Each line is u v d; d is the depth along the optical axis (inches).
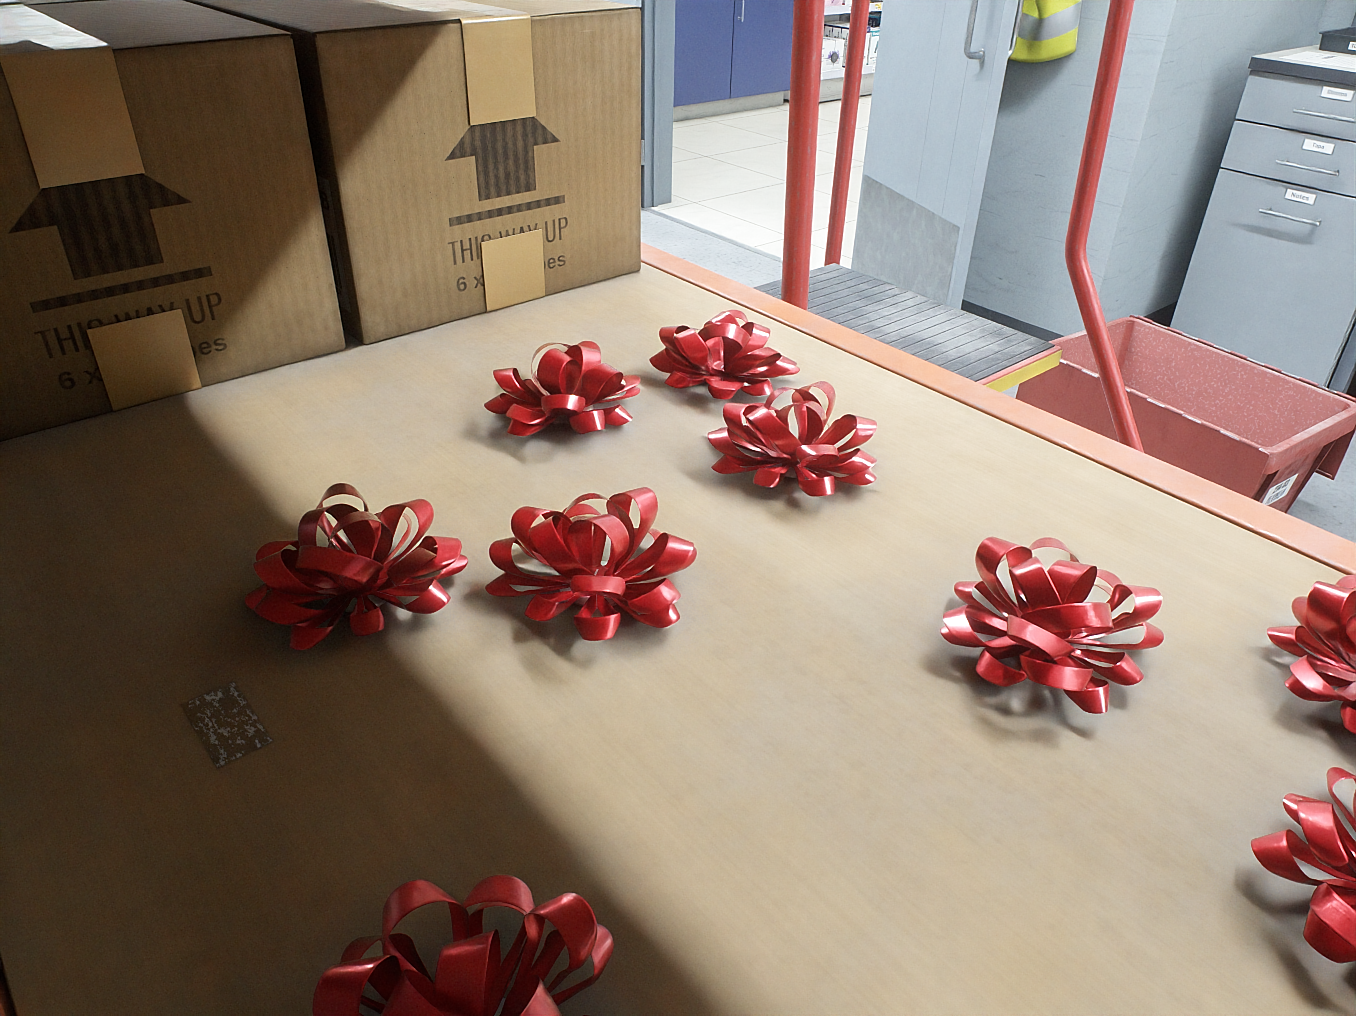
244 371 22.52
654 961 10.72
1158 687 14.56
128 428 20.46
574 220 26.70
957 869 11.81
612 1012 10.22
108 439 20.06
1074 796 12.79
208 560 16.67
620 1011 10.24
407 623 15.41
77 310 19.68
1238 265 107.73
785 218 33.04
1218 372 91.03
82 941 10.72
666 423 21.17
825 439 19.87
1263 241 104.91
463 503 18.34
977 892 11.54
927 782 12.94
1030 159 109.54
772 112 235.98
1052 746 13.53
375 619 14.85
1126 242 107.72
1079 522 18.28
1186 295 113.29
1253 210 104.62
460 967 9.08
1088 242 107.65
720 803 12.58
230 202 20.70
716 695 14.23
